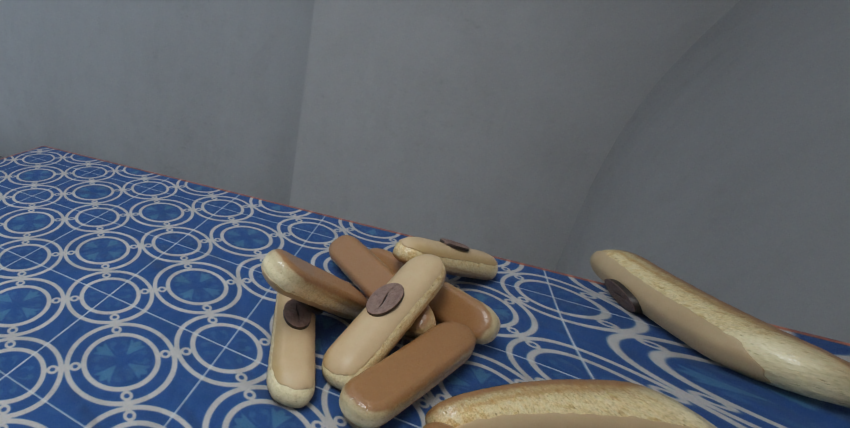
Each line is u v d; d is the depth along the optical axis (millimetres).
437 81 1347
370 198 1558
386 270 390
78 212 571
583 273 1113
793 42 902
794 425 327
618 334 370
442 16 1290
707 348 351
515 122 1256
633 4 1099
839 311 690
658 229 914
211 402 301
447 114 1356
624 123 1148
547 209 1267
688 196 885
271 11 1965
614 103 1145
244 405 299
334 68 1508
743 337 344
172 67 2321
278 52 1997
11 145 3259
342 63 1489
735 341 344
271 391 298
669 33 1093
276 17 1960
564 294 413
